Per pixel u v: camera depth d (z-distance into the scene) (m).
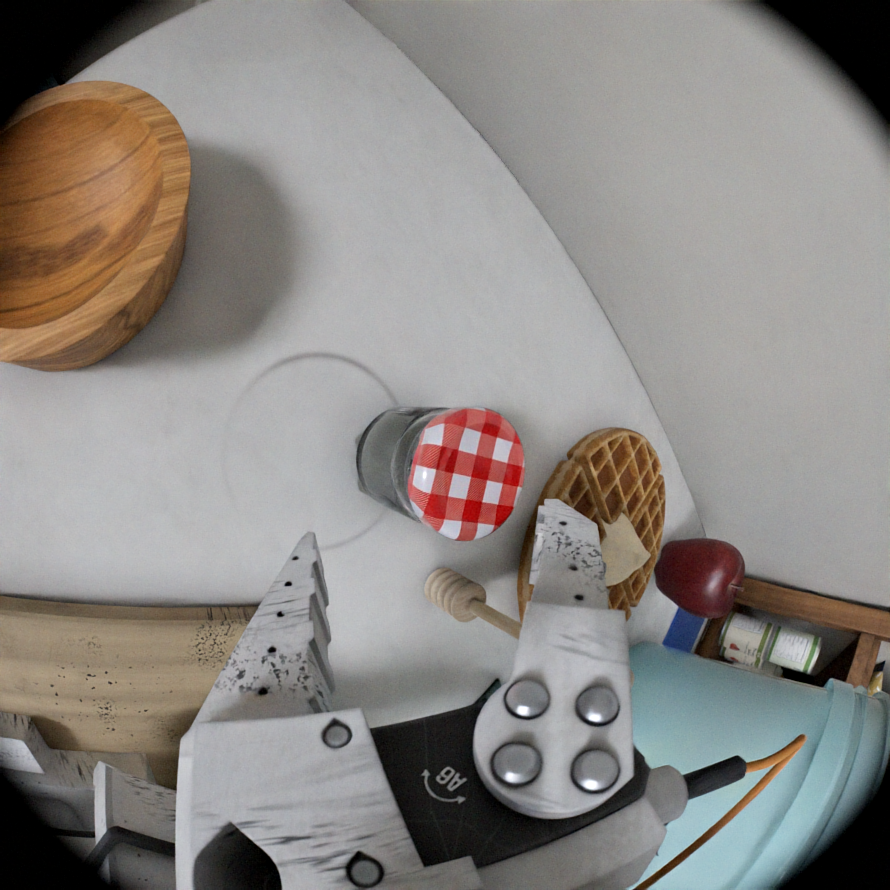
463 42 0.171
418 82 0.157
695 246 0.227
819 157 0.114
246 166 0.121
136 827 0.055
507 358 0.211
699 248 0.226
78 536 0.102
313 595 0.082
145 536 0.118
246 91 0.111
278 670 0.061
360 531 0.172
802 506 0.372
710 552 0.306
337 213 0.147
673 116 0.155
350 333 0.159
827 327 0.197
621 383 0.283
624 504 0.269
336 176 0.144
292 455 0.151
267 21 0.103
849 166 0.103
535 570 0.106
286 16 0.107
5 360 0.058
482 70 0.187
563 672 0.051
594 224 0.264
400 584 0.187
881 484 0.250
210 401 0.129
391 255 0.165
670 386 0.372
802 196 0.142
